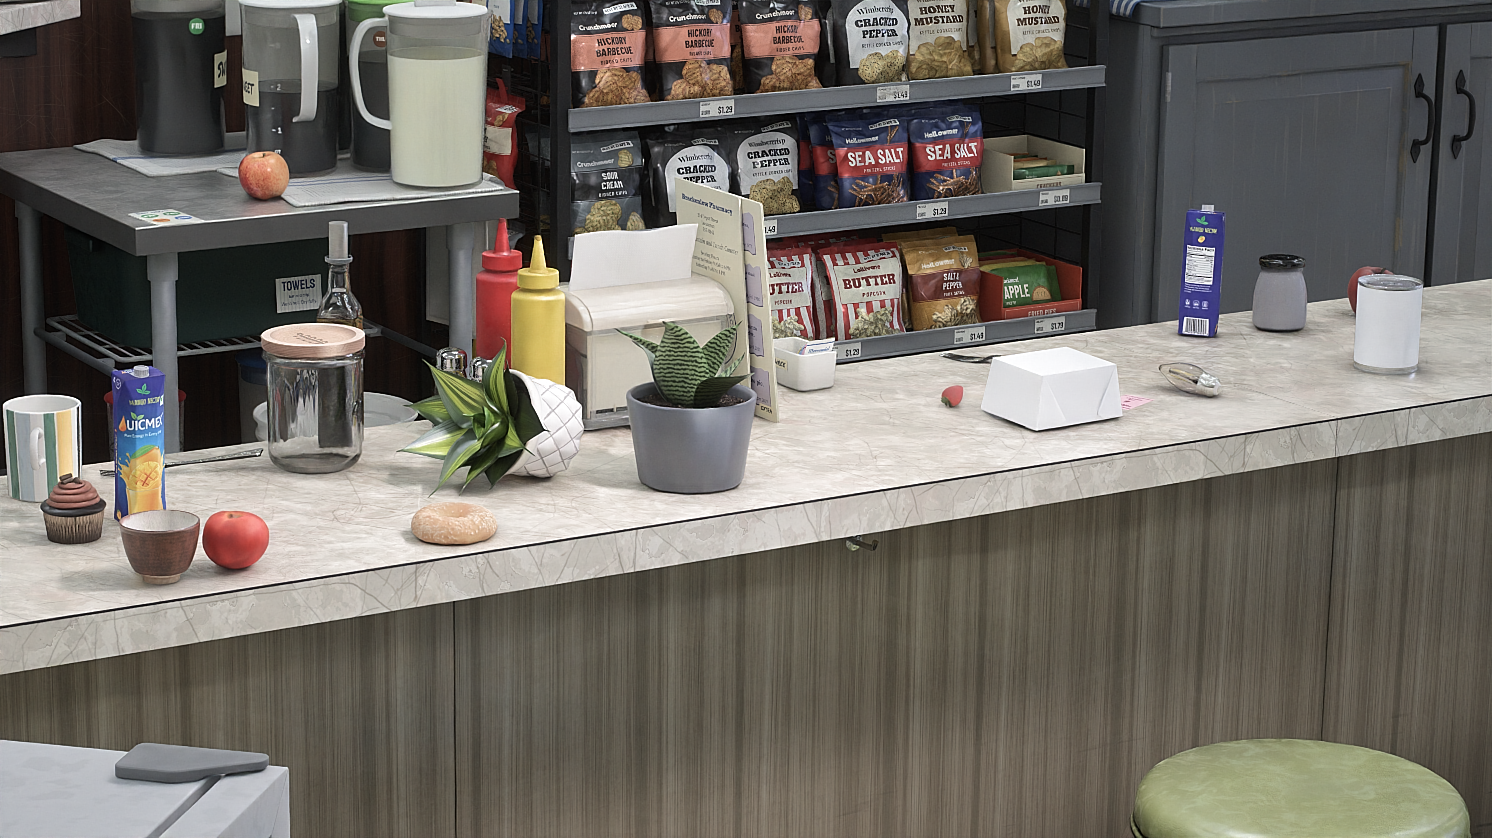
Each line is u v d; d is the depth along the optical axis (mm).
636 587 3755
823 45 5649
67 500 3479
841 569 3897
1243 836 3678
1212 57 5910
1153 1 5880
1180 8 5836
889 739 3986
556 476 3767
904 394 4151
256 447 3868
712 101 5433
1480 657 4477
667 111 5394
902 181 5710
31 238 5301
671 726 3819
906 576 3948
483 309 3947
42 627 3249
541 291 3845
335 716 3590
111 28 5485
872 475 3790
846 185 5661
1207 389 4145
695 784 3854
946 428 3995
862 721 3960
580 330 3946
